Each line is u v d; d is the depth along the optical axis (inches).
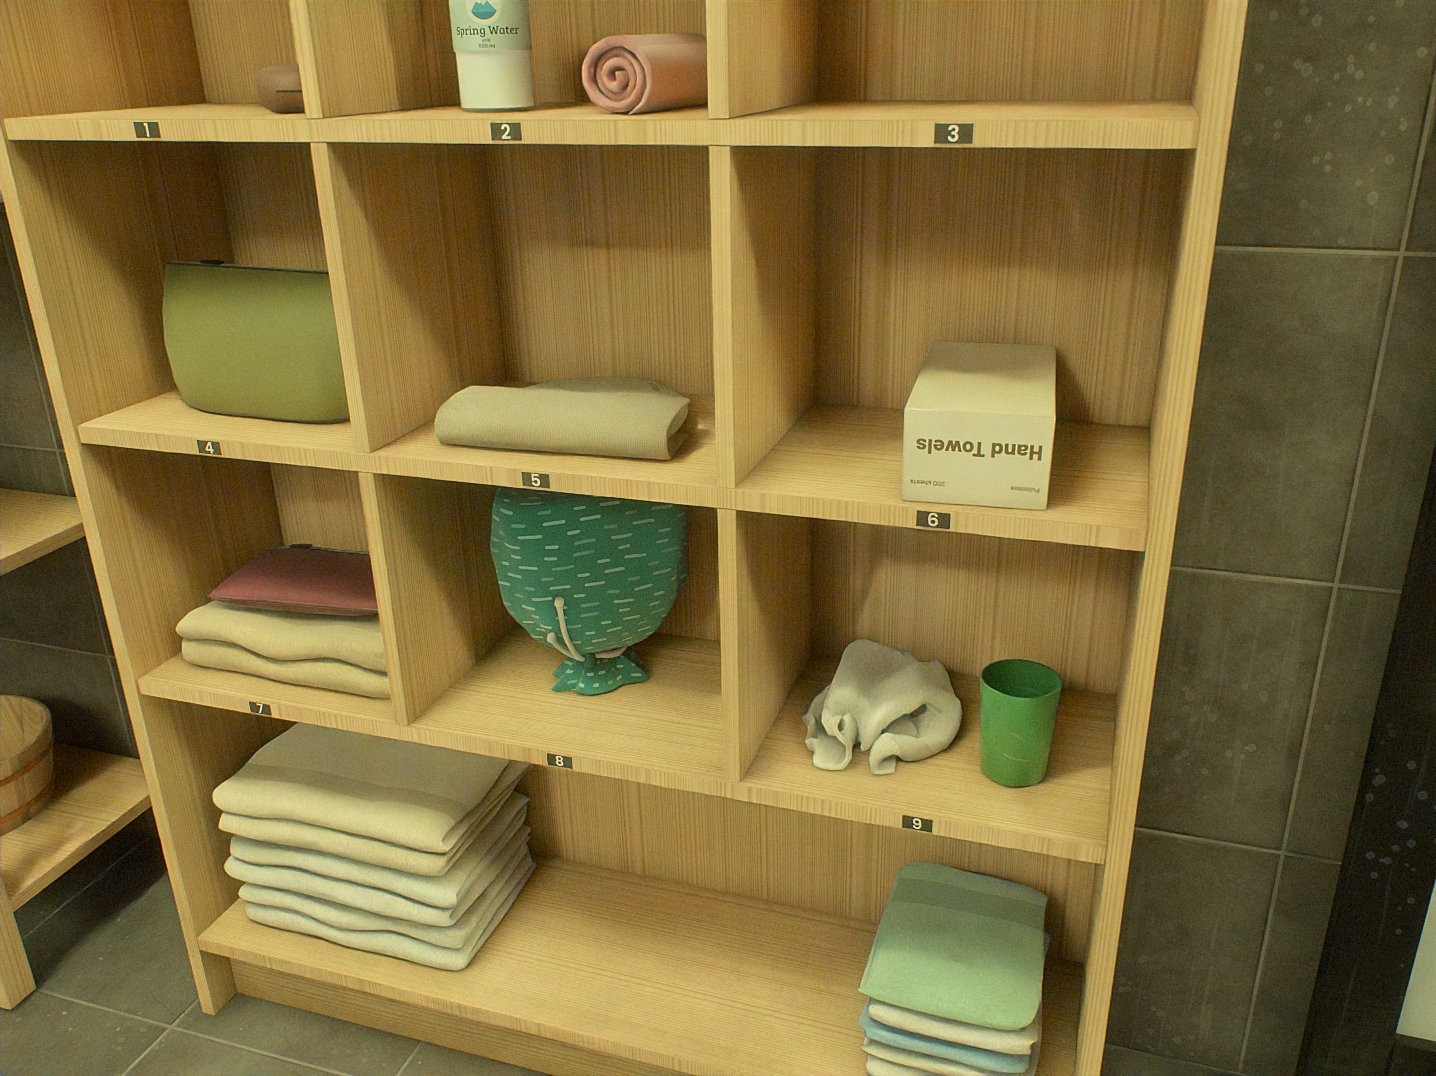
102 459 46.95
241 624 49.03
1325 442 41.62
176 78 48.46
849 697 43.75
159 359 49.19
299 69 37.08
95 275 45.70
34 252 43.05
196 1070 53.78
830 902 55.64
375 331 41.28
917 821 40.31
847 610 49.60
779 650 45.40
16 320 58.38
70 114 43.13
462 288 46.38
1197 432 42.85
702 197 44.95
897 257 43.51
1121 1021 53.45
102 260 45.93
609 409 40.97
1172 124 30.07
